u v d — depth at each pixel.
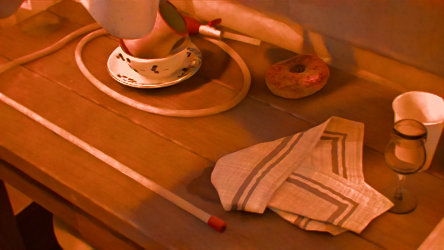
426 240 0.713
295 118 0.975
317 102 1.003
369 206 0.824
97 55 1.131
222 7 1.183
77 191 0.872
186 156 0.916
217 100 1.017
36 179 0.936
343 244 0.782
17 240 1.331
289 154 0.891
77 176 0.892
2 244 1.302
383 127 0.950
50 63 1.116
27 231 1.567
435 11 0.928
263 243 0.788
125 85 1.057
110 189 0.870
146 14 0.771
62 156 0.926
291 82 0.995
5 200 1.266
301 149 0.897
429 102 0.867
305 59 1.036
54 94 1.044
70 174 0.896
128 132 0.962
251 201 0.814
